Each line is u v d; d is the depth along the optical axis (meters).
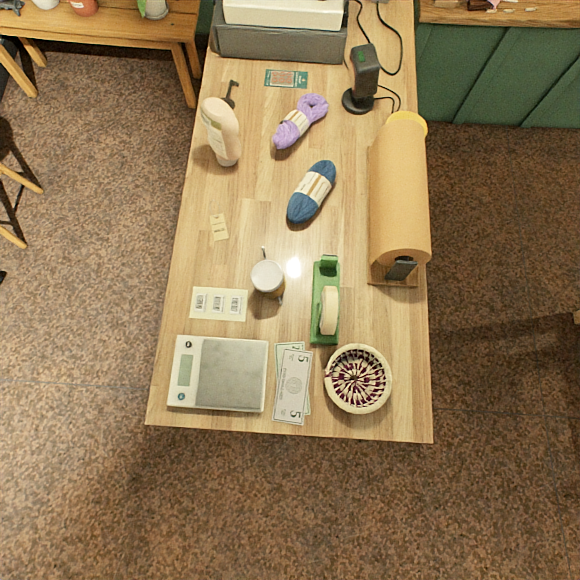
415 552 1.531
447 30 1.670
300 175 0.979
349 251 0.918
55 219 1.944
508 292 1.869
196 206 0.947
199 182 0.968
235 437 1.648
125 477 1.593
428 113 2.121
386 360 0.842
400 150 0.836
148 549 1.517
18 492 1.571
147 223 1.946
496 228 1.973
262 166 0.985
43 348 1.747
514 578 1.513
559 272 1.905
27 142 2.078
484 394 1.720
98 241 1.911
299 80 1.071
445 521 1.565
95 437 1.637
